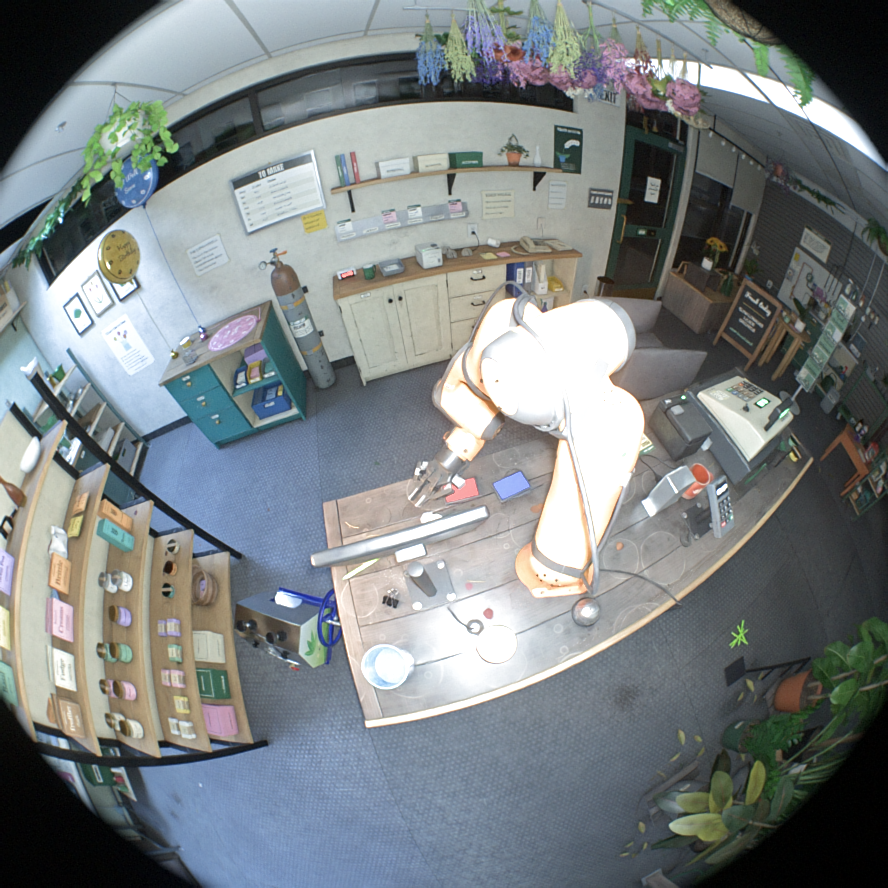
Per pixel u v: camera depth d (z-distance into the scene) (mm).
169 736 590
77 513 667
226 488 2109
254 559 1753
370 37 812
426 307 2263
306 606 1357
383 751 1045
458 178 1848
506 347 310
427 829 703
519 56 516
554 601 739
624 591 723
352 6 409
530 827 663
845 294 1331
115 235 948
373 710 585
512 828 674
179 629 978
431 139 1564
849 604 732
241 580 1658
